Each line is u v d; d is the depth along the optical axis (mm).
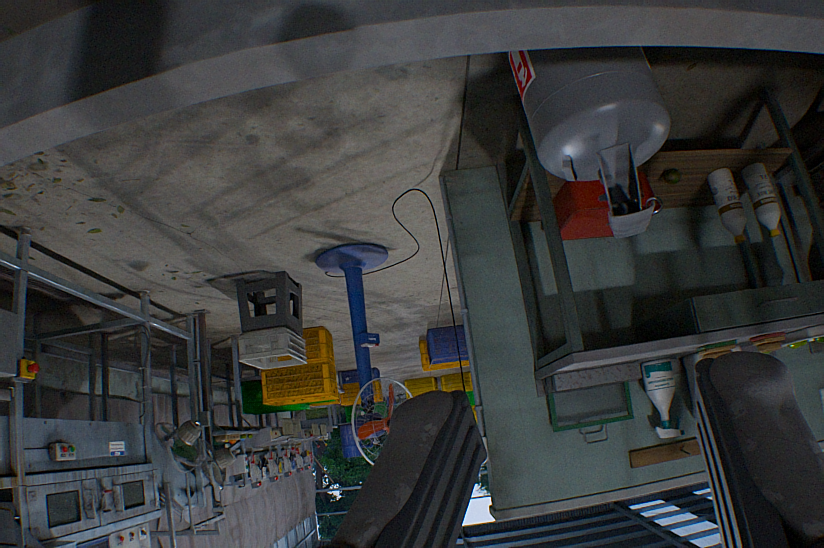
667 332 1354
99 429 2125
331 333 4508
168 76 188
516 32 186
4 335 777
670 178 1342
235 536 6751
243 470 3814
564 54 553
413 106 1387
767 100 1292
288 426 4243
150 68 186
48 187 1477
